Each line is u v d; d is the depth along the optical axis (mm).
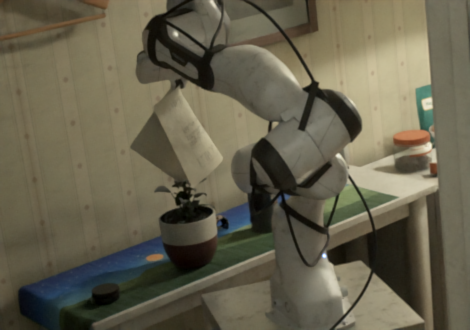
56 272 2851
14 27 2679
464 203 1683
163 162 2673
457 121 1650
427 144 3321
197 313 3153
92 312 2571
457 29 1603
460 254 1733
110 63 2857
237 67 2104
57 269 2852
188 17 2292
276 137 2043
